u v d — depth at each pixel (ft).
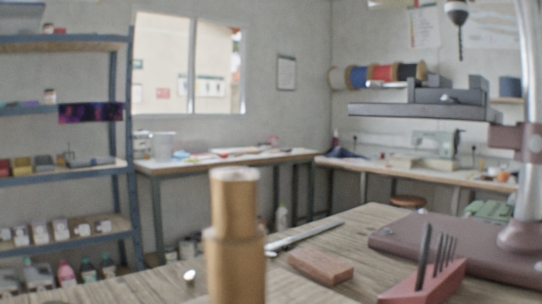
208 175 7.969
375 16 9.280
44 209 5.271
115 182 6.242
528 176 1.230
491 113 1.283
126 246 6.628
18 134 4.748
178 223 7.514
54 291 1.025
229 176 0.563
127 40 4.957
